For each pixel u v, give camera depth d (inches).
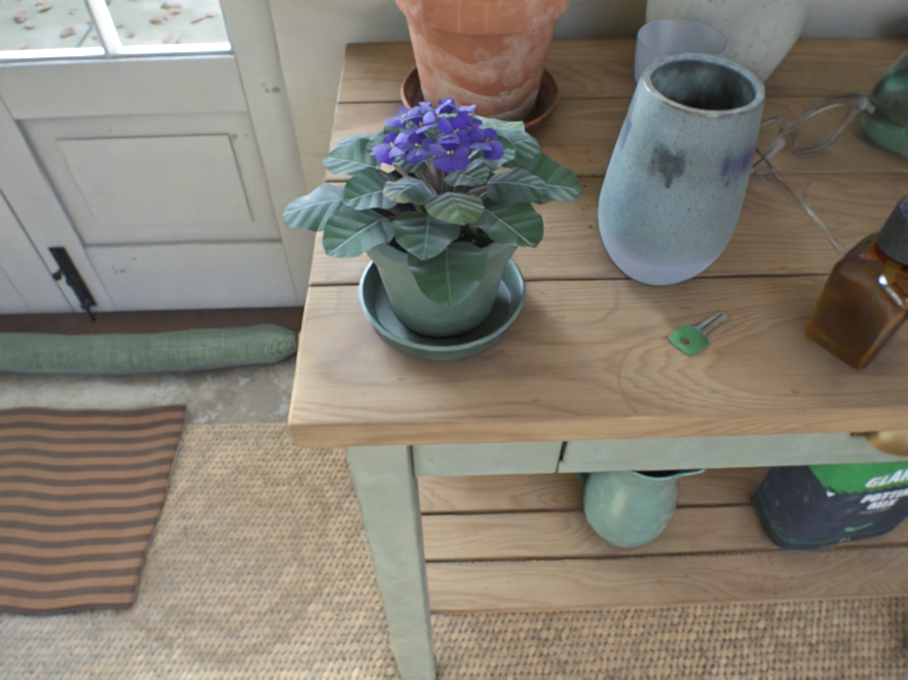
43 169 49.49
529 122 24.06
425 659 36.22
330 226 15.39
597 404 17.40
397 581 27.67
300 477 50.51
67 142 47.77
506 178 15.94
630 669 41.83
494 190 15.70
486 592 36.89
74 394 55.42
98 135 47.66
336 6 29.30
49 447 51.94
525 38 21.83
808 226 21.75
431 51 22.59
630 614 43.98
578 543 38.63
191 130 47.62
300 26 29.92
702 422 17.41
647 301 19.67
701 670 41.73
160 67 43.47
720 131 15.52
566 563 37.89
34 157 48.37
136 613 44.14
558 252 21.02
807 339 18.72
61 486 49.80
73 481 50.07
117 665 42.07
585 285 20.09
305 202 16.46
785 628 43.27
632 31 30.48
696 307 19.51
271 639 43.11
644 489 33.04
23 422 53.31
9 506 48.77
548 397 17.54
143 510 48.43
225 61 43.33
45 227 53.11
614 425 17.40
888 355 18.34
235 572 45.91
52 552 46.54
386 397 17.58
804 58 28.68
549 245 21.22
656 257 18.13
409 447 20.09
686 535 38.87
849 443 20.70
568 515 39.73
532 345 18.65
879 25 30.41
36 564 45.97
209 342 55.07
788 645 42.59
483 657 42.37
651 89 15.95
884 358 18.28
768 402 17.39
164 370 56.17
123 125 47.13
